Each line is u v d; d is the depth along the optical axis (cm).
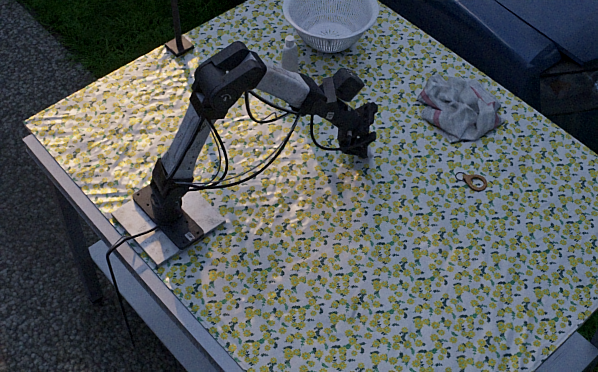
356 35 219.5
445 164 207.2
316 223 195.0
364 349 174.1
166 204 184.5
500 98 222.6
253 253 189.3
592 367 250.4
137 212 194.6
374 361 172.3
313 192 200.9
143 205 194.7
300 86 181.4
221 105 170.8
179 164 177.1
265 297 181.9
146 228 191.7
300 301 181.4
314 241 191.7
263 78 174.1
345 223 195.1
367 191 201.3
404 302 181.6
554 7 243.2
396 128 214.8
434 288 184.0
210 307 180.0
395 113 218.2
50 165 205.4
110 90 222.2
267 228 193.8
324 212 197.1
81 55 354.1
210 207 196.0
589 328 270.2
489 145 211.6
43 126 213.4
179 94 221.5
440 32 250.3
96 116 215.9
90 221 196.9
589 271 187.3
